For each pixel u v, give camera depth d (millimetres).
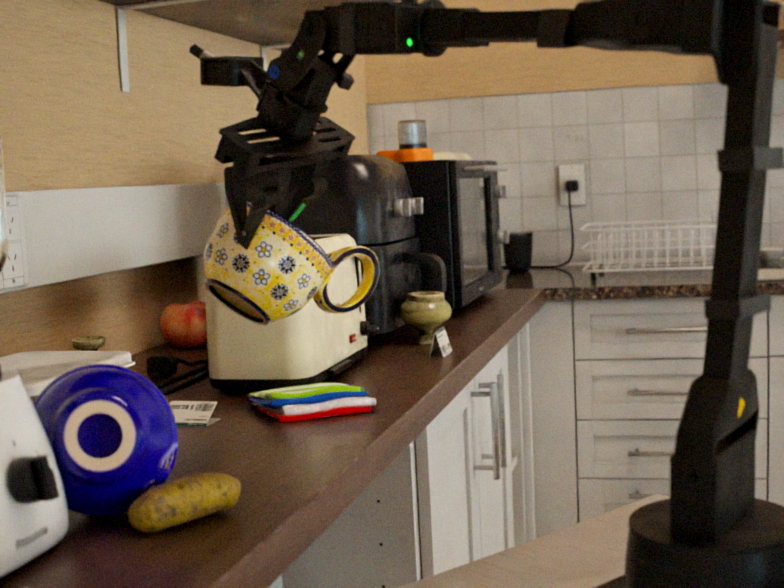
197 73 2026
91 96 1647
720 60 659
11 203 1326
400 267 1753
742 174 678
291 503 876
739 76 667
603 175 2982
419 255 1756
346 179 1660
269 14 1923
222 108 2139
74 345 1354
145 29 1823
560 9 738
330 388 1225
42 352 1273
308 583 1520
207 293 1352
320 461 1008
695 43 657
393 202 1723
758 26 657
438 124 3089
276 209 990
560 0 2964
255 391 1376
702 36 654
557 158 3011
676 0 665
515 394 2454
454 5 3044
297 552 851
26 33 1473
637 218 2971
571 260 3034
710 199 2912
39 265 1400
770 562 679
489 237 2319
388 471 1467
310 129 928
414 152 2204
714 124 2886
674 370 2431
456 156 2650
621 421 2477
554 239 3040
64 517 783
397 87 3117
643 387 2462
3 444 725
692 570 684
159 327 1857
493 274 2320
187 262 1972
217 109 2115
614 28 686
